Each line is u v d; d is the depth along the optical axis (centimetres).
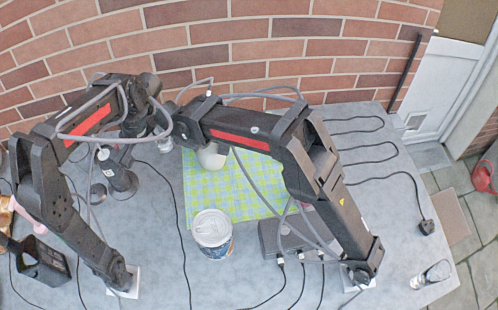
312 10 70.5
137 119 53.0
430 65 125.9
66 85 73.8
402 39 81.3
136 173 78.9
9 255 58.2
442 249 63.4
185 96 88.7
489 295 111.1
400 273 60.7
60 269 54.3
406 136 177.3
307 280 61.5
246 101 95.3
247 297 59.2
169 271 62.4
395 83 98.8
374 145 85.5
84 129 36.7
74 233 36.6
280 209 72.9
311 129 43.9
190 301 57.7
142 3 60.5
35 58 62.5
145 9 62.1
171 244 66.7
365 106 96.7
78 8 55.9
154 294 58.5
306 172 38.5
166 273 62.0
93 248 42.1
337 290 59.6
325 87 95.7
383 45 83.0
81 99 38.6
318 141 44.7
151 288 59.4
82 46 65.2
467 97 149.4
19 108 74.3
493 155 158.2
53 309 51.8
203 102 50.7
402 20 74.8
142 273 61.6
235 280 61.7
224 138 48.3
